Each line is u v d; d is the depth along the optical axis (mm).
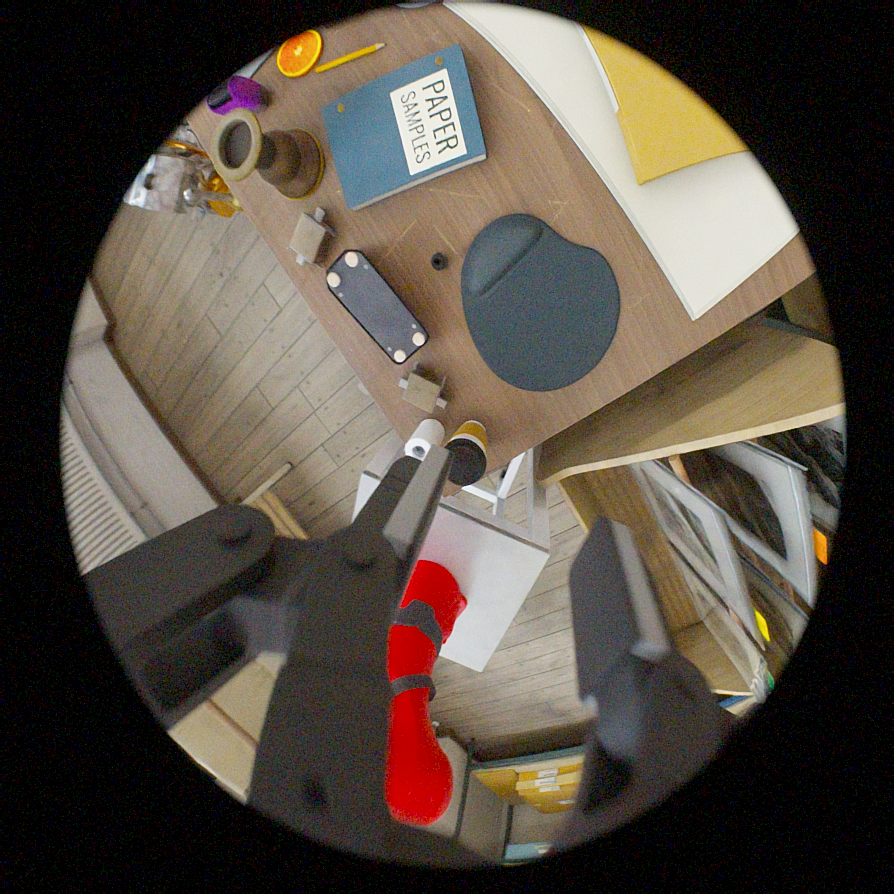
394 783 405
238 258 1475
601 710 61
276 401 1721
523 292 465
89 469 1412
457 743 2524
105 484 1462
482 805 2401
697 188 371
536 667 2061
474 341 505
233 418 1825
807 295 811
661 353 460
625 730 53
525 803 2409
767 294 399
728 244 385
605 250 429
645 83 320
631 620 61
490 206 438
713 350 691
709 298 414
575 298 454
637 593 67
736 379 566
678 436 563
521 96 381
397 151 413
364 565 51
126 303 1706
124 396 1799
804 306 855
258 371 1677
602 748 57
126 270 1625
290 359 1614
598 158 385
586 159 394
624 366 478
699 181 367
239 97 375
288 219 496
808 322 870
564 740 2327
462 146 397
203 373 1759
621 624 64
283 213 494
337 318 540
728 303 416
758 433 457
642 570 74
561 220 427
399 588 64
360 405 1626
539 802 2073
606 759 55
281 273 1463
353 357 560
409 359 541
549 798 2023
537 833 2208
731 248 386
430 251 475
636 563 75
